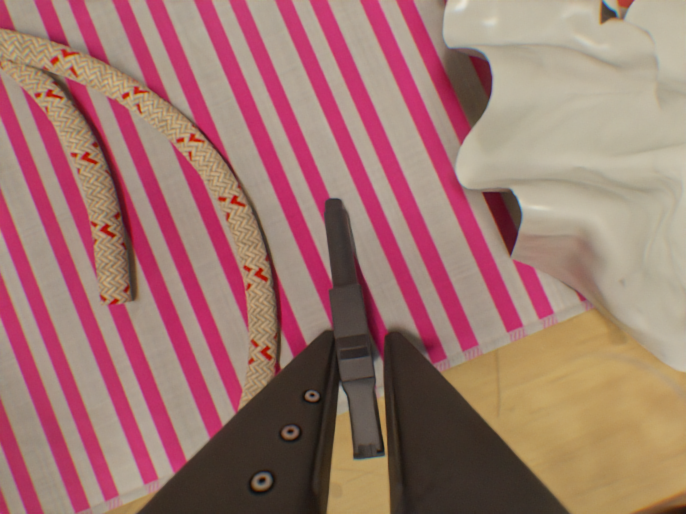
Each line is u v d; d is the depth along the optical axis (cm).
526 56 9.7
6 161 14.6
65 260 14.4
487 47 9.7
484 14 10.8
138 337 14.2
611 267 10.1
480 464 7.4
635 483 13.5
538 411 13.7
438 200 13.9
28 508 14.2
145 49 14.5
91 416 14.2
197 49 14.4
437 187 13.9
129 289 13.8
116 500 14.0
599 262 10.2
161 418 14.1
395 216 13.9
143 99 13.4
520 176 11.8
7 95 14.7
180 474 7.2
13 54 12.9
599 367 13.7
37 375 14.3
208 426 14.0
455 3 10.6
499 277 13.7
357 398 10.8
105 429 14.1
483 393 13.8
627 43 11.0
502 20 10.9
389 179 14.0
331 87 14.2
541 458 13.7
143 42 14.5
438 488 6.9
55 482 14.1
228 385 14.0
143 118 13.8
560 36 11.2
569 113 10.4
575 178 11.4
